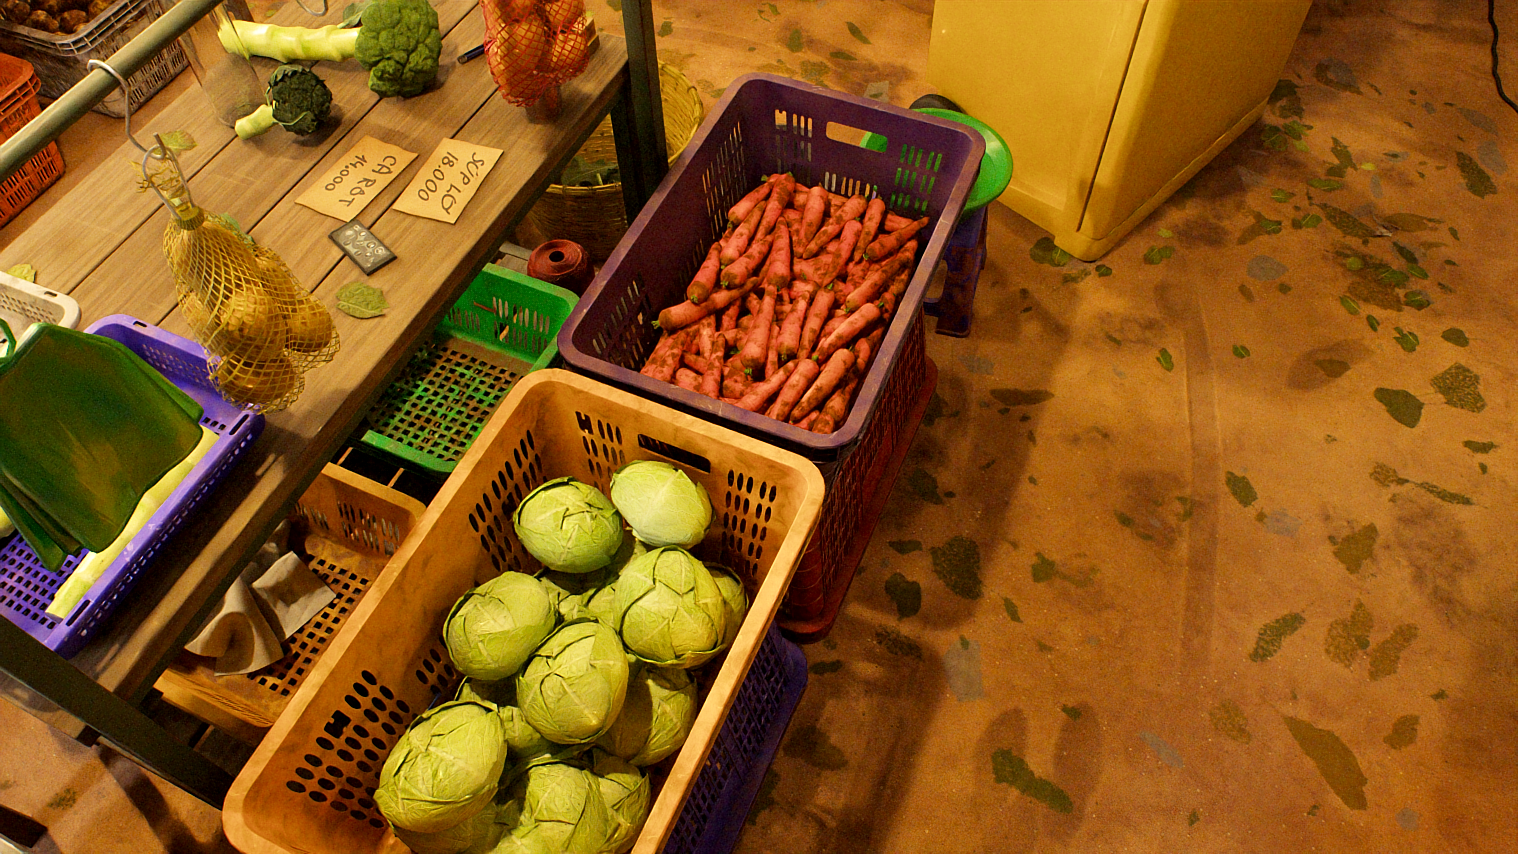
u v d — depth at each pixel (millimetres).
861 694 1882
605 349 1613
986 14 2277
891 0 3089
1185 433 2199
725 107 1794
